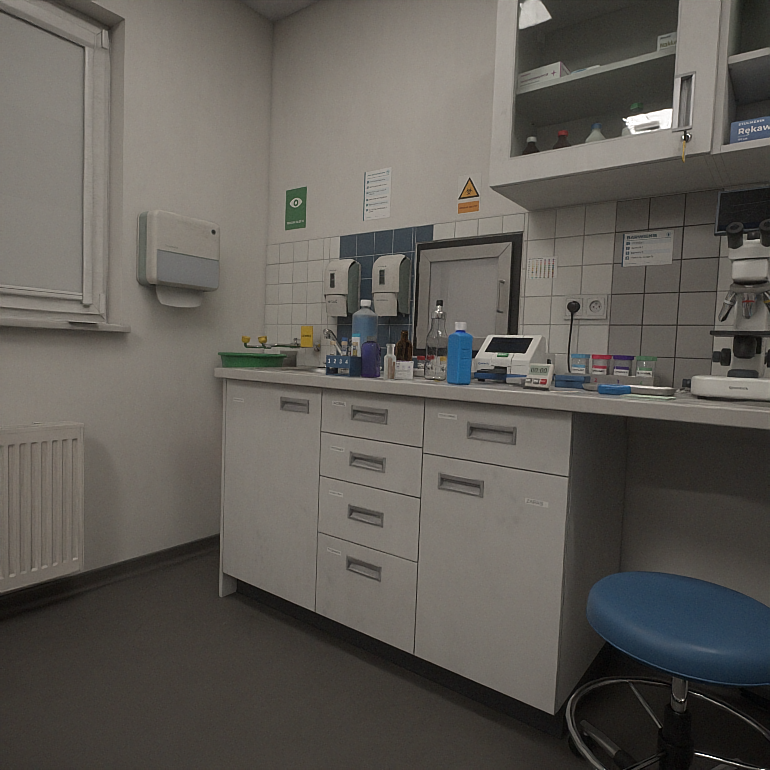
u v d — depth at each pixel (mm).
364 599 1706
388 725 1443
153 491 2375
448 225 2150
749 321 1396
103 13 2114
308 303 2617
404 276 2221
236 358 2389
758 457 1571
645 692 1629
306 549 1854
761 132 1326
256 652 1764
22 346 1935
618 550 1771
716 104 1346
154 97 2261
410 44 2244
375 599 1680
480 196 2073
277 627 1928
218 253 2409
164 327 2366
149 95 2243
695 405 1119
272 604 2068
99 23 2171
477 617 1472
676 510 1701
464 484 1504
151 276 2185
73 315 2168
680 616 1005
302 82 2615
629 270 1758
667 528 1717
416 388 1523
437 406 1531
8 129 1928
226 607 2060
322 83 2539
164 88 2293
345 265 2349
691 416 1122
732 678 888
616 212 1779
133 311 2251
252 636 1861
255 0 2555
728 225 1260
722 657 894
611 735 1436
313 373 1875
